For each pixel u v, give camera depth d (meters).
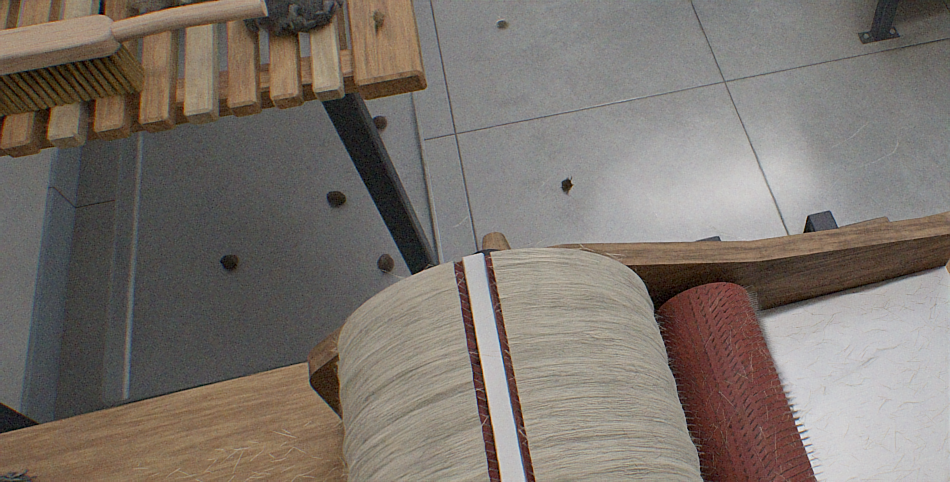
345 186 1.720
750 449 0.519
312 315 1.564
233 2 0.795
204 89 0.834
